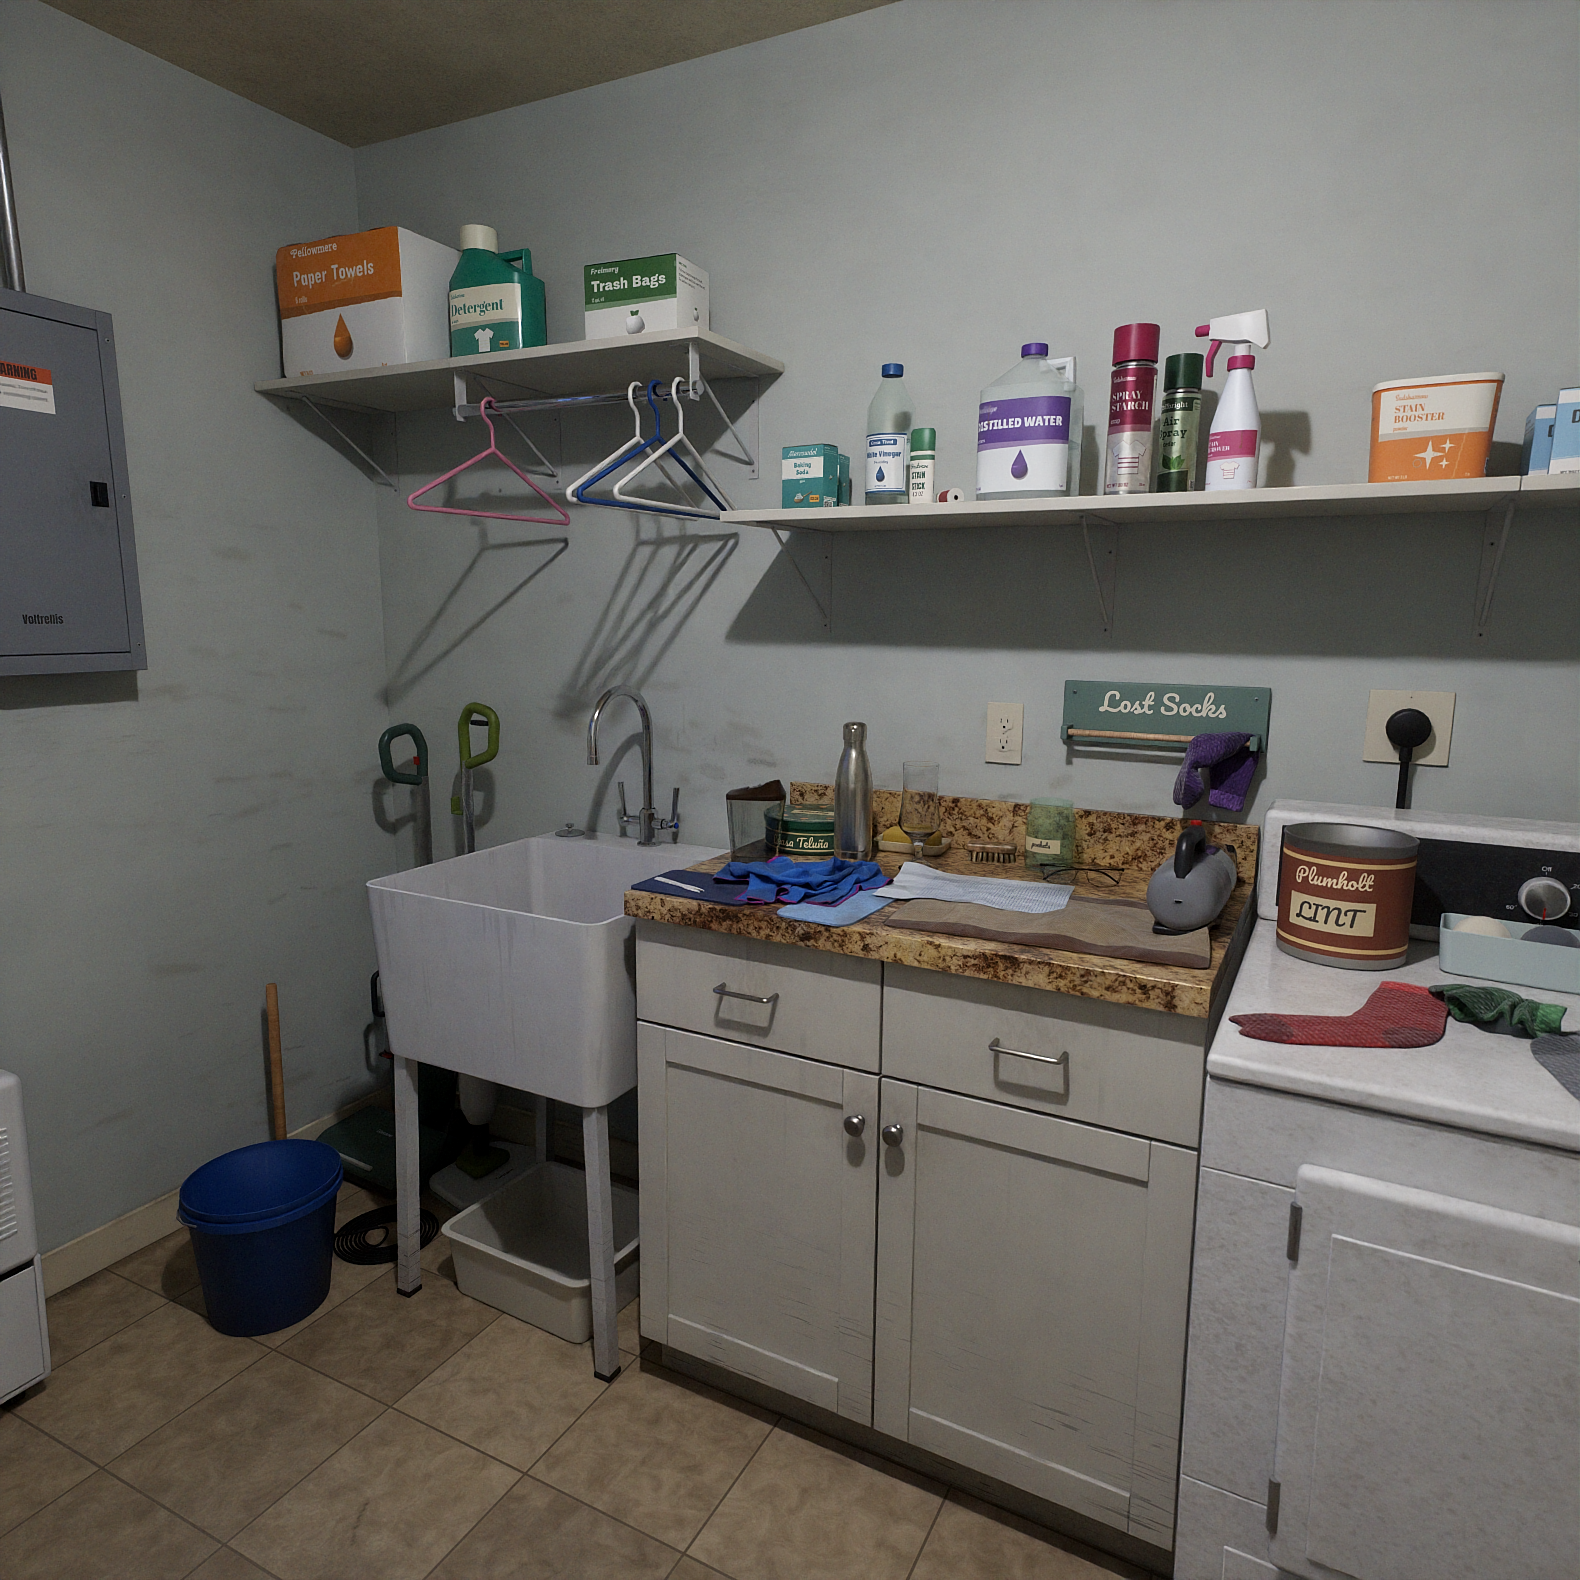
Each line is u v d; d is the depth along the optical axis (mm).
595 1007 1815
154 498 2235
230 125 2318
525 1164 2627
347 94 2313
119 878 2238
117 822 2224
